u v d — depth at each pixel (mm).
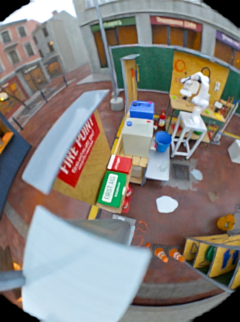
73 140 311
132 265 119
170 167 1893
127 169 895
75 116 383
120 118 2877
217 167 1657
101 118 3012
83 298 73
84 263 127
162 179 1418
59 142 315
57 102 4670
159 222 1419
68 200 1839
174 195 1604
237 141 1419
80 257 134
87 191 654
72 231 165
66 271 114
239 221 754
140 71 2746
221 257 353
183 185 1659
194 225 1236
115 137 2466
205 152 1908
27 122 4360
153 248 1186
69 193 470
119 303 66
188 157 1806
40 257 127
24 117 5039
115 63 2680
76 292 82
